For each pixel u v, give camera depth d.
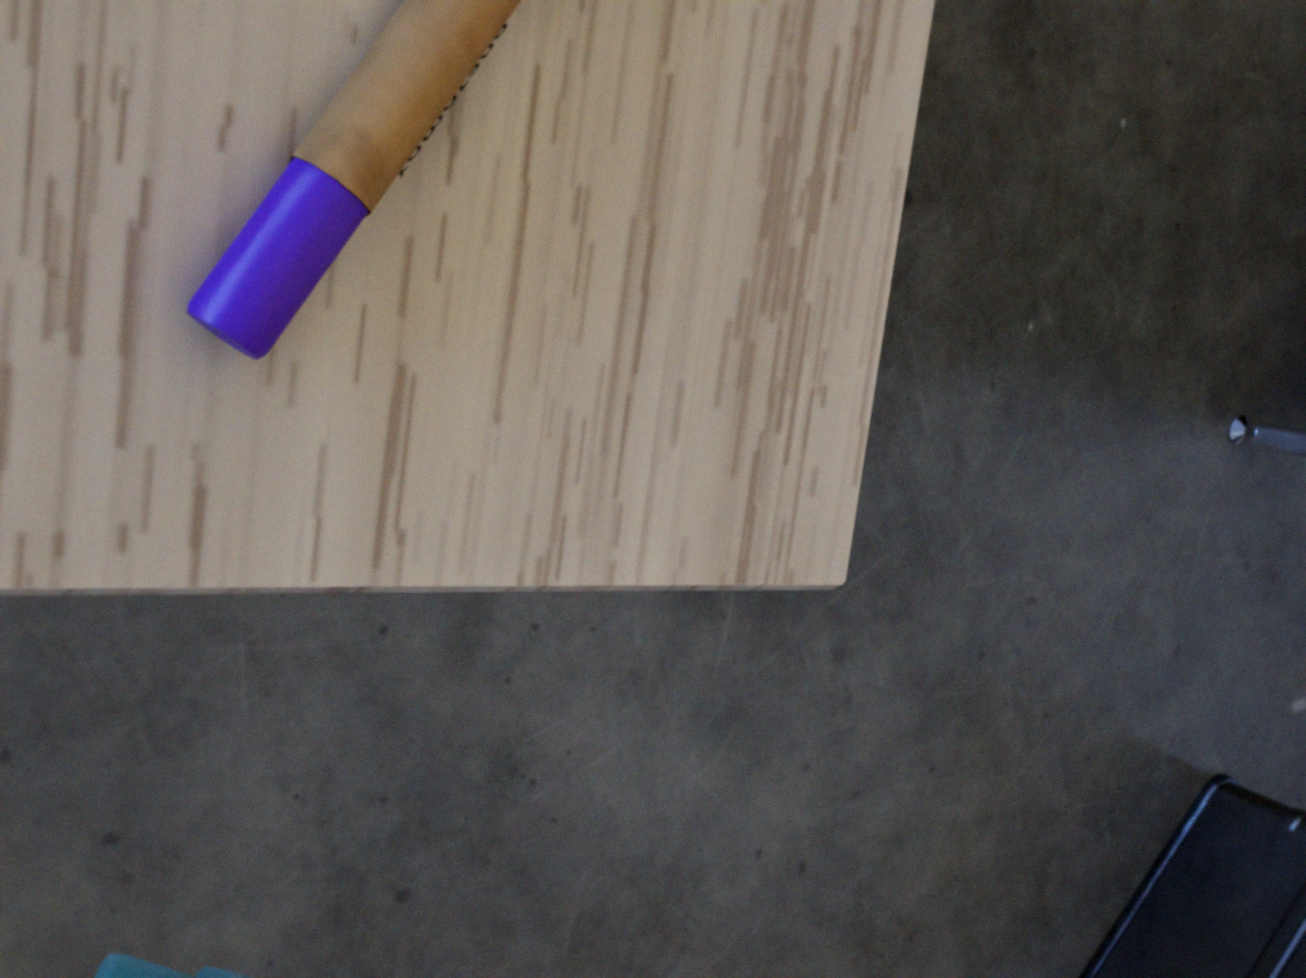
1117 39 1.577
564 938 1.430
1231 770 1.882
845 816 1.580
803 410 0.252
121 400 0.197
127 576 0.202
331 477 0.213
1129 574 1.730
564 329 0.227
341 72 0.204
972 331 1.550
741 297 0.242
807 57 0.240
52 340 0.192
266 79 0.199
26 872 1.171
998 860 1.705
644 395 0.236
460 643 1.321
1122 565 1.722
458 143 0.214
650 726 1.437
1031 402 1.608
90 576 0.199
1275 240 1.752
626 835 1.445
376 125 0.196
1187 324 1.705
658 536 0.242
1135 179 1.625
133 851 1.209
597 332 0.230
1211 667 1.829
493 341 0.222
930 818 1.641
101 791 1.188
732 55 0.233
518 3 0.205
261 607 1.226
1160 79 1.617
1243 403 1.775
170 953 1.240
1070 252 1.598
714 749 1.479
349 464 0.214
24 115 0.186
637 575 0.241
